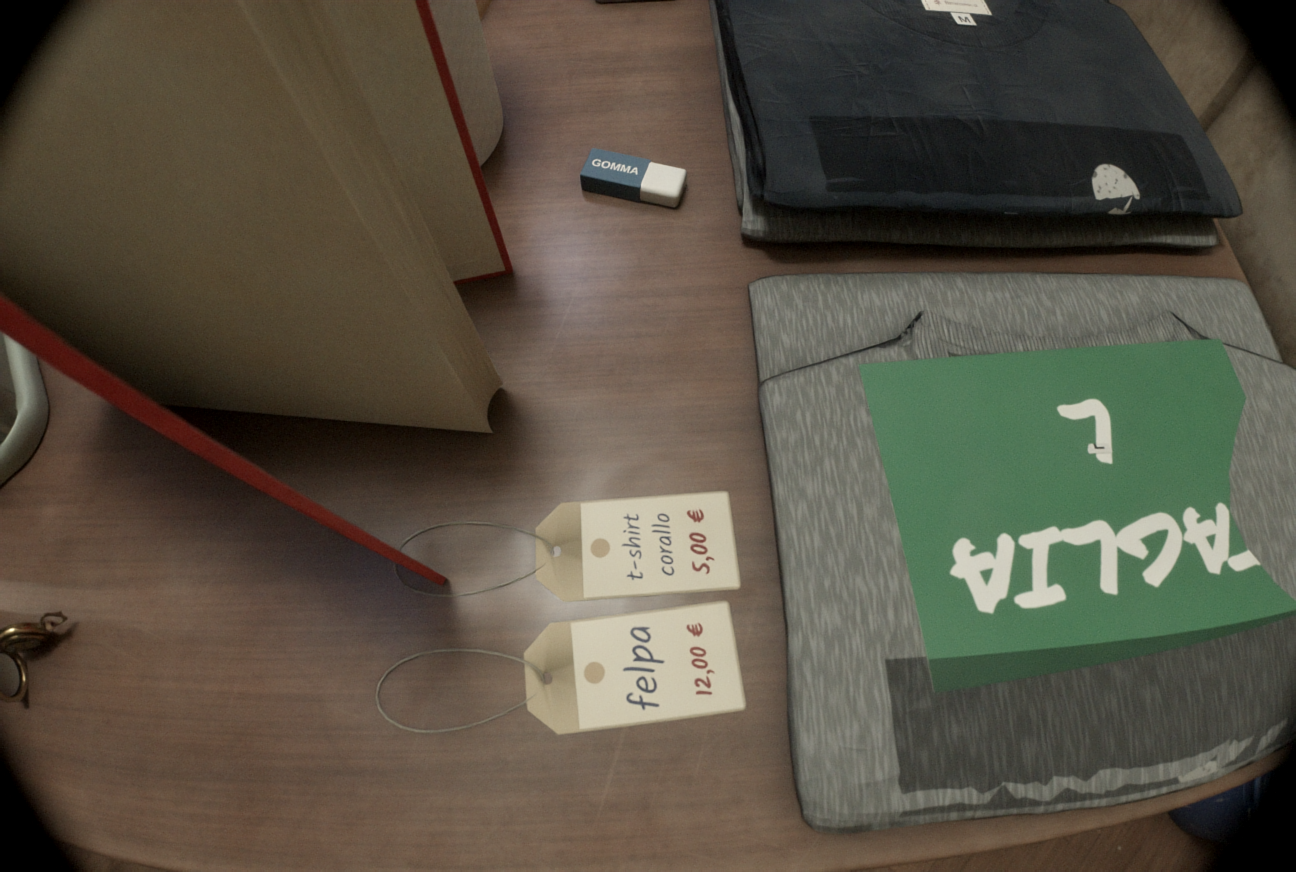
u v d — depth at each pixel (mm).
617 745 249
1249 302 319
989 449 278
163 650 263
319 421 306
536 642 264
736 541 280
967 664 242
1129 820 231
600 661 261
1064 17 364
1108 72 345
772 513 285
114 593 273
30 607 269
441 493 291
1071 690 237
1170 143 325
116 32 108
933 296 320
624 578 274
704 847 234
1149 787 224
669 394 309
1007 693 238
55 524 286
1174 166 319
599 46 412
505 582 275
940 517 266
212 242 175
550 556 279
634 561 277
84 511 289
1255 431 279
